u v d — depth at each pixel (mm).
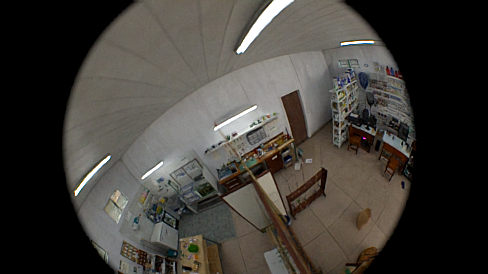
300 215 2063
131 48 194
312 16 353
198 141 3163
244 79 2791
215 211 3339
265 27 643
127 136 1508
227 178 3156
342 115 2348
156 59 455
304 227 1757
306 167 3134
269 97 3148
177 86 1385
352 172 1943
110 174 1800
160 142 2862
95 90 152
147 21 117
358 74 1737
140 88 634
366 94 1855
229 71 2487
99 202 890
